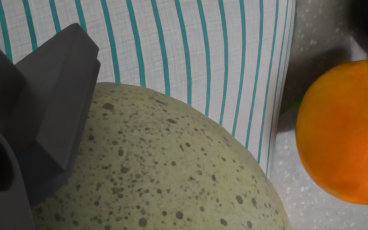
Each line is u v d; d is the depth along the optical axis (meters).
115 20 0.363
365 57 0.483
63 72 0.114
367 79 0.416
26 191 0.099
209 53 0.386
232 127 0.417
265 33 0.407
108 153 0.128
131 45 0.366
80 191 0.125
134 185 0.126
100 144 0.129
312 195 0.514
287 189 0.501
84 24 0.358
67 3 0.354
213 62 0.388
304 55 0.461
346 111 0.411
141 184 0.126
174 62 0.376
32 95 0.113
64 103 0.108
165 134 0.133
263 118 0.434
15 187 0.092
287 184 0.499
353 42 0.474
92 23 0.359
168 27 0.373
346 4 0.459
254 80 0.414
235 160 0.138
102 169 0.126
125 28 0.365
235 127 0.418
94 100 0.136
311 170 0.433
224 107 0.404
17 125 0.106
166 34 0.373
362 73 0.420
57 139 0.101
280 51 0.428
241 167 0.138
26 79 0.122
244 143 0.430
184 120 0.138
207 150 0.135
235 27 0.393
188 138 0.135
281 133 0.479
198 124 0.140
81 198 0.125
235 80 0.403
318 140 0.420
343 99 0.414
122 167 0.127
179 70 0.377
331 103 0.417
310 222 0.524
